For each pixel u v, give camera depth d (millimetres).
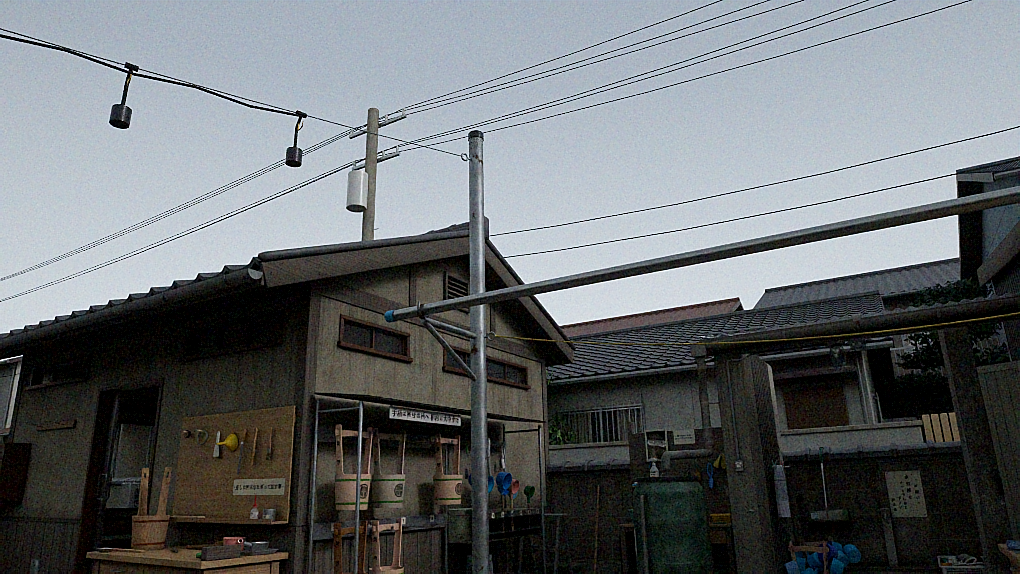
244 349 4531
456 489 4880
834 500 5406
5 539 5748
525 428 6546
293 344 4328
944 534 4952
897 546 5094
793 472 5624
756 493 4375
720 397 4653
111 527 6755
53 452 5649
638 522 4202
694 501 4120
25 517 5631
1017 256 4194
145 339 5288
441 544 5083
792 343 4395
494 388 6169
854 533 5271
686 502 4097
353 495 3999
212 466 4403
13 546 5635
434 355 5440
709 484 5778
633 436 6297
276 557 3808
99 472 5327
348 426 4447
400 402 4284
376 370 4791
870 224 1218
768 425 5346
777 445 5544
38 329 4824
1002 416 4369
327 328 4437
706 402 4624
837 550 5001
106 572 3889
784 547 5064
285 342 4374
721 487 5765
